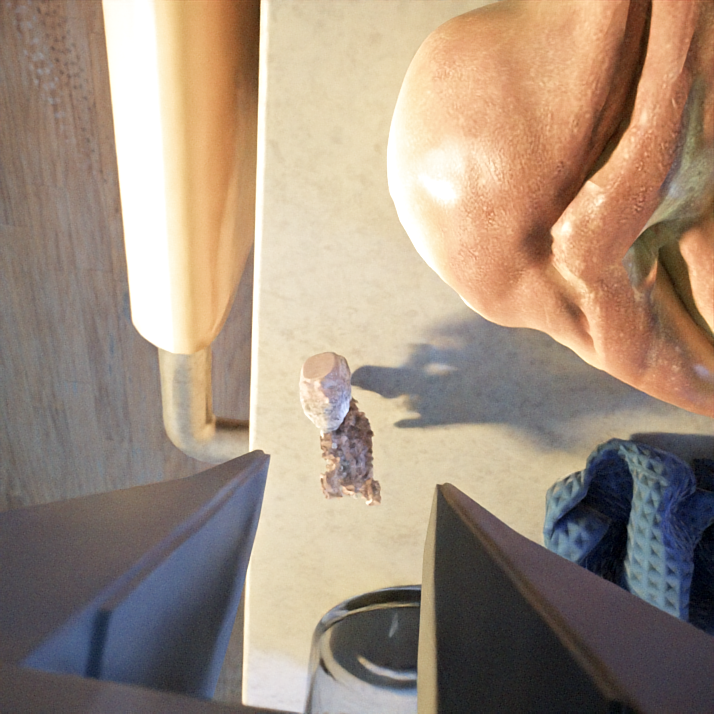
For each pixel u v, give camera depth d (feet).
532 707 0.201
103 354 4.515
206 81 0.866
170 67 0.826
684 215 0.491
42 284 4.233
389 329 0.738
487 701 0.239
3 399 4.798
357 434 0.750
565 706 0.181
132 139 0.903
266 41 0.581
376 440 0.831
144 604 0.186
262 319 0.741
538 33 0.475
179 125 0.866
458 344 0.744
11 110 3.622
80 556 0.185
